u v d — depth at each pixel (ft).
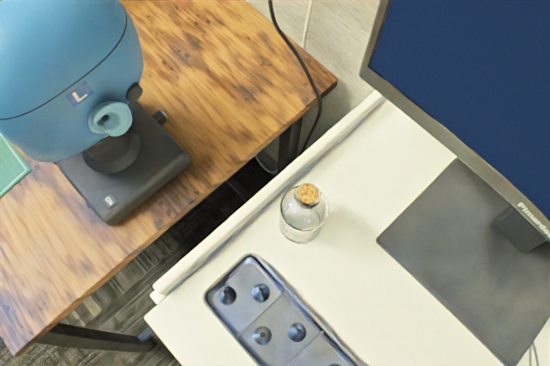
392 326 1.475
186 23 2.461
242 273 1.533
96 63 1.304
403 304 1.503
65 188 2.086
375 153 1.720
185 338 1.461
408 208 1.594
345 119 1.695
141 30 2.444
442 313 1.490
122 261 1.960
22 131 1.309
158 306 1.501
